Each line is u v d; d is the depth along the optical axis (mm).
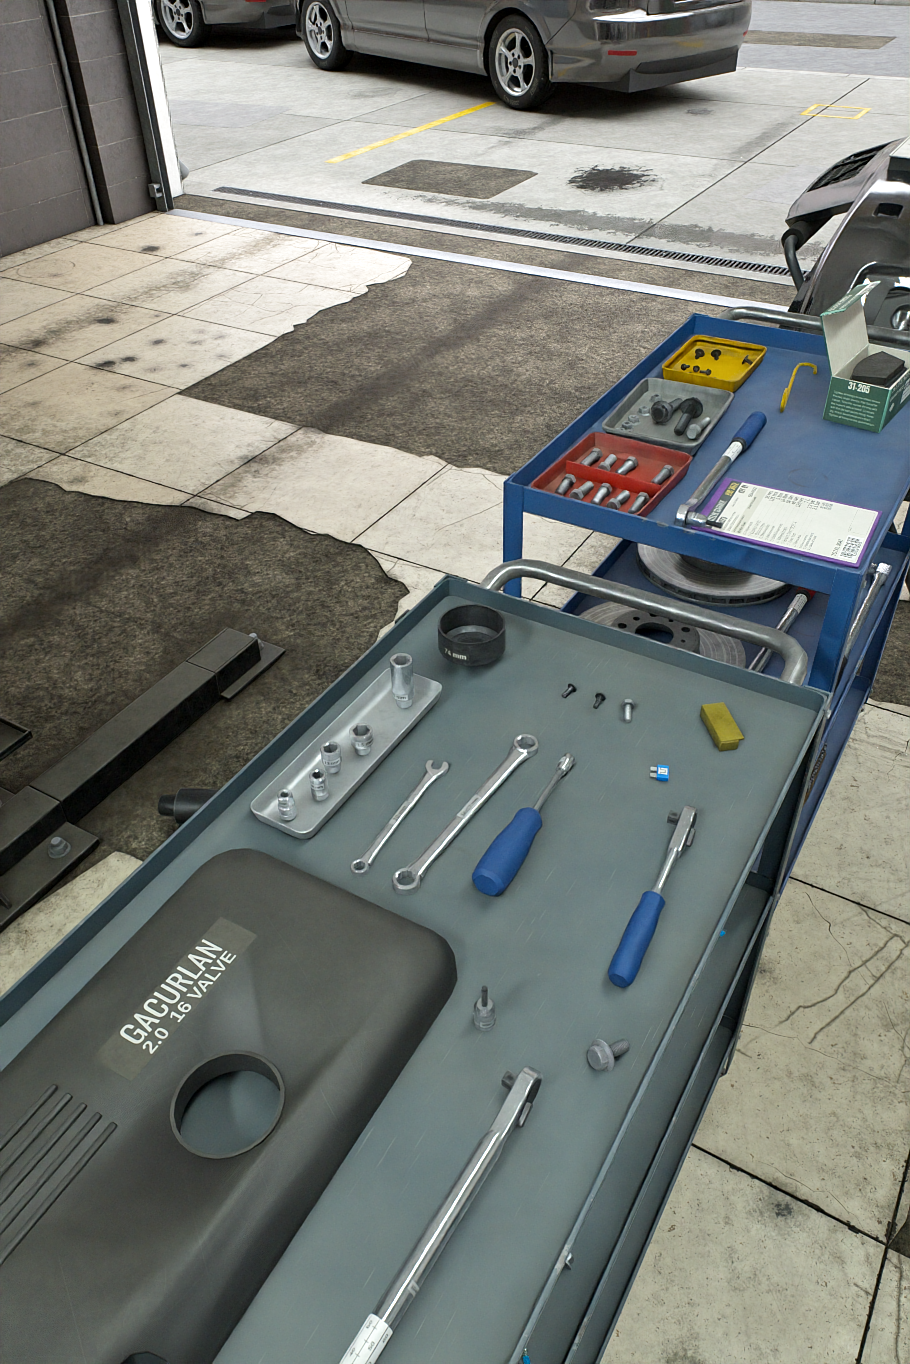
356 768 1075
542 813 1022
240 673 2496
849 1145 1589
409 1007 817
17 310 4615
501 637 1178
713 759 1076
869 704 2396
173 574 2900
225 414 3710
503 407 3714
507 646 1236
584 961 885
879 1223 1499
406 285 4774
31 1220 680
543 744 1100
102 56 5264
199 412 3728
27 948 1910
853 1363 1362
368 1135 770
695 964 880
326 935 858
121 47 5344
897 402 1656
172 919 877
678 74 7513
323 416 3688
